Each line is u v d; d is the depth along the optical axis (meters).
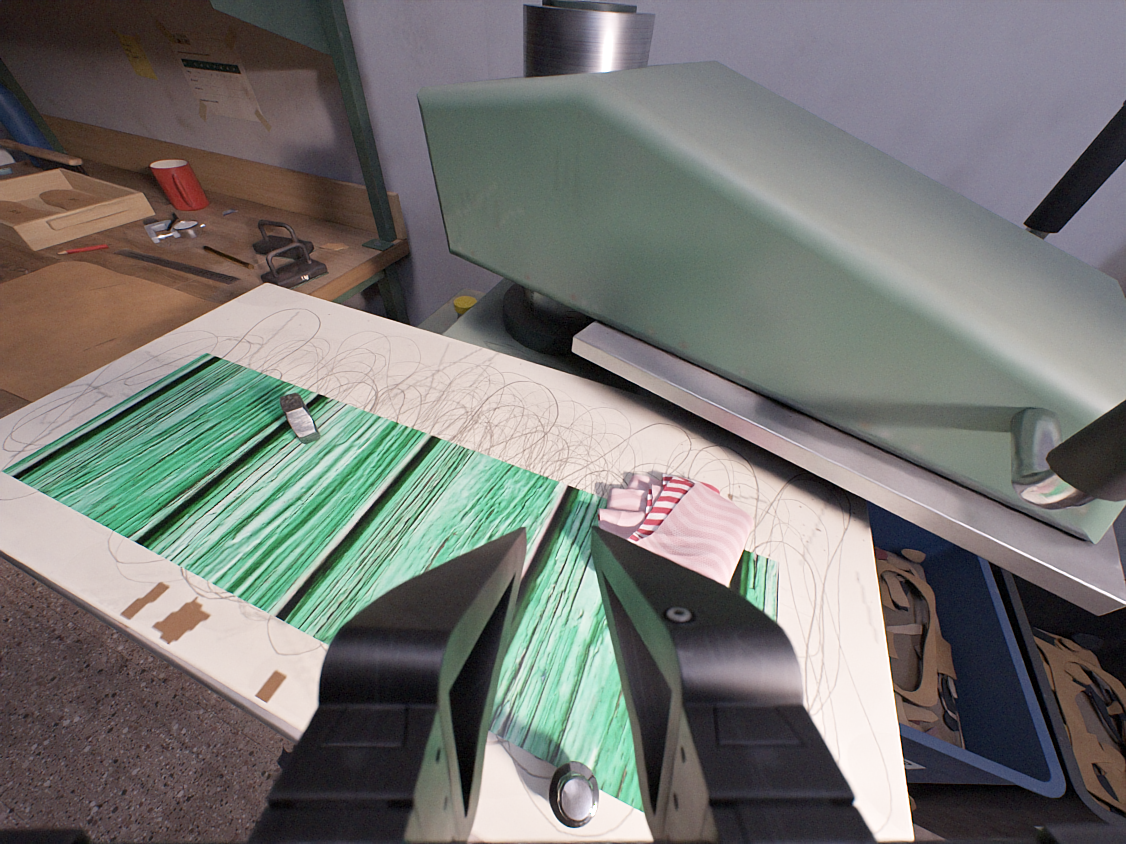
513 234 0.470
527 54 0.434
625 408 0.488
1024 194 0.572
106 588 0.317
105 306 0.735
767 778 0.054
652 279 0.395
